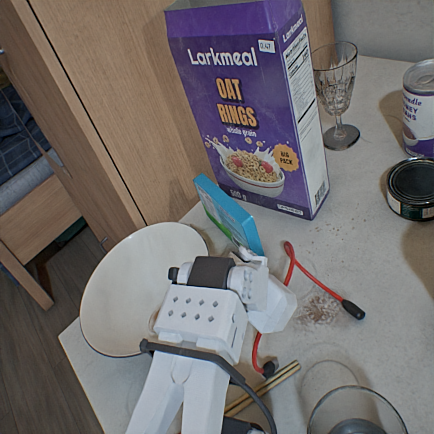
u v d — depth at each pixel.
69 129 0.678
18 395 1.539
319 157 0.565
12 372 1.628
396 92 0.730
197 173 0.756
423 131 0.563
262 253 0.569
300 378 0.446
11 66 0.807
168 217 0.745
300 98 0.491
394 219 0.545
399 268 0.493
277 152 0.544
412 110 0.557
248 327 0.512
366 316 0.467
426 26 0.738
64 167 1.089
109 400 0.511
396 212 0.544
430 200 0.506
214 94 0.551
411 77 0.561
